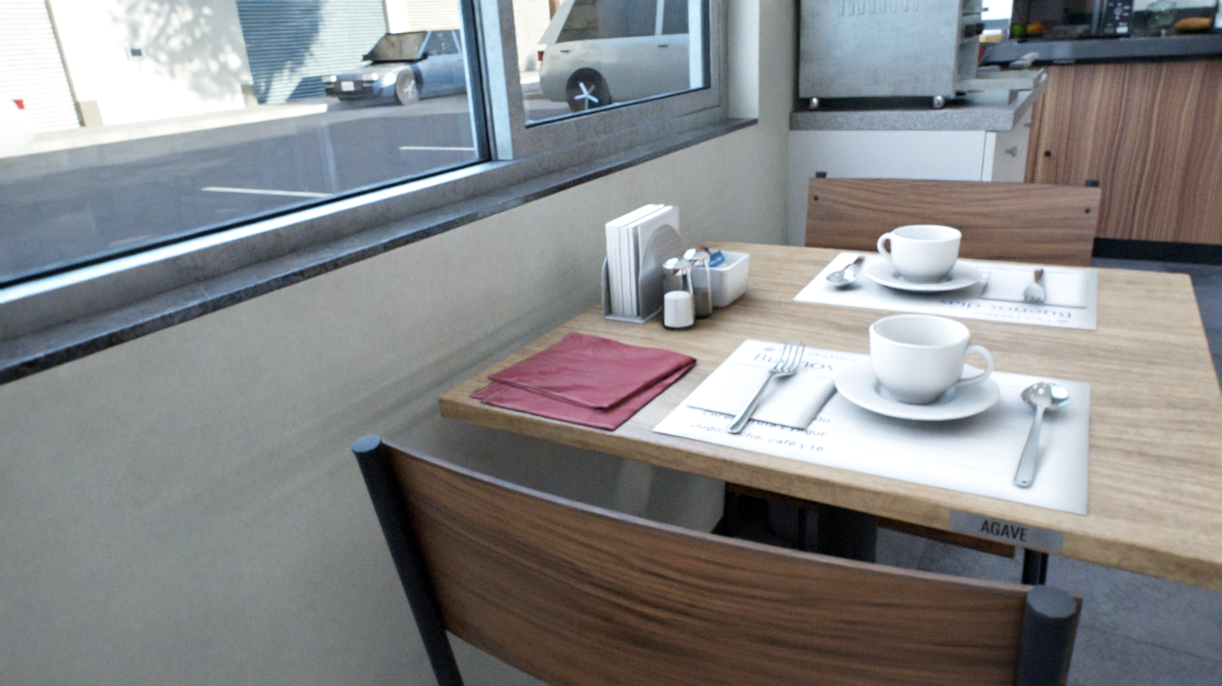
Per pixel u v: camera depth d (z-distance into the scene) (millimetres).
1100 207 3592
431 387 922
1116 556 564
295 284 743
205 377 676
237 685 743
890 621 437
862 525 1023
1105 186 3556
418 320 890
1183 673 1407
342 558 837
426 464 566
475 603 626
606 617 537
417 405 906
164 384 646
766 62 1704
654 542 478
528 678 1186
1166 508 589
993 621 415
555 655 595
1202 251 3502
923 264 1045
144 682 664
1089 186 1281
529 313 1071
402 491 610
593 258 1195
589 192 1162
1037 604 384
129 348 618
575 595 542
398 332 865
